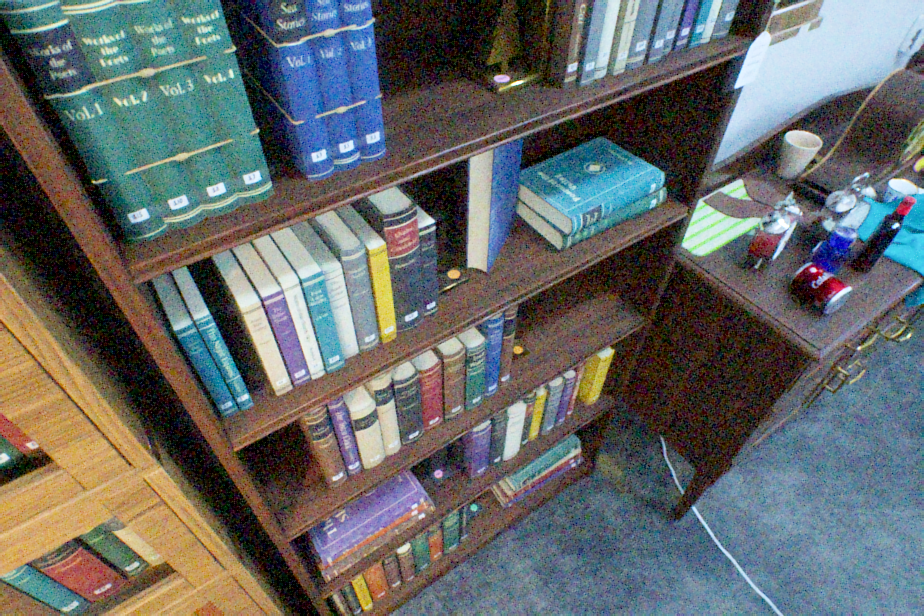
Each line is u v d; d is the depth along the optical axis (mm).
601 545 1685
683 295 1295
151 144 451
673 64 747
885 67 1888
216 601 880
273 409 729
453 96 686
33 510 553
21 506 541
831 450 1901
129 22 396
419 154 597
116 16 389
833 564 1649
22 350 445
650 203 992
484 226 840
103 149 433
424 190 1006
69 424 515
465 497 1311
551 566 1644
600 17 650
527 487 1636
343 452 933
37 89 478
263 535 1452
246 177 517
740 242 1262
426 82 711
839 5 1460
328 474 944
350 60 508
